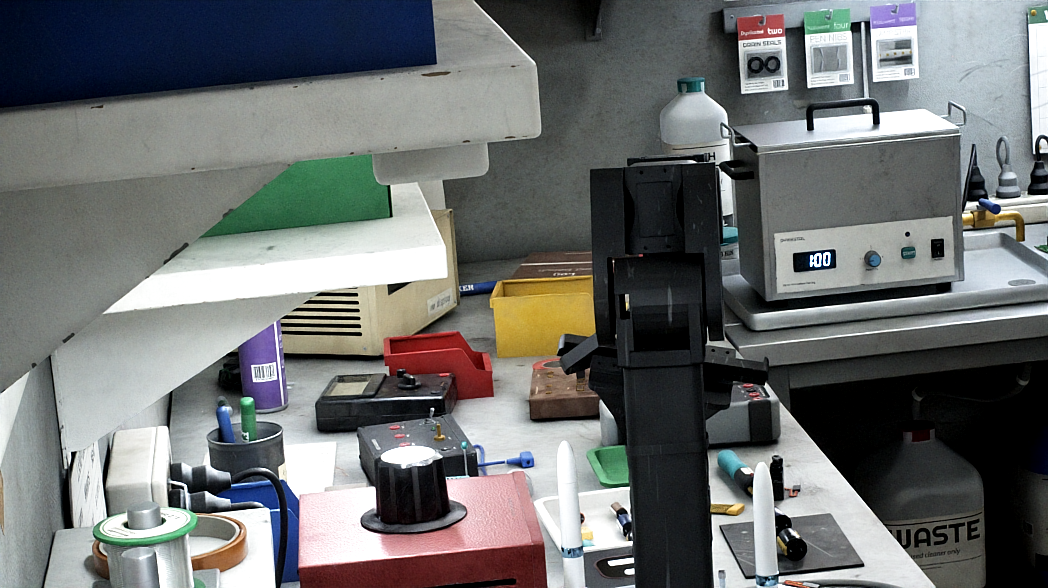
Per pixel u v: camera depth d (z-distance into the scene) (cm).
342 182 153.4
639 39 355.4
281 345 287.1
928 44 361.0
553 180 358.4
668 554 162.5
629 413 162.1
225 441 245.9
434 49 62.8
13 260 71.5
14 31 61.3
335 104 61.8
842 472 373.9
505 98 62.3
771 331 306.3
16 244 71.4
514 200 358.3
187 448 275.1
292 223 153.5
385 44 62.6
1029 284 318.4
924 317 307.2
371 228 151.4
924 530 336.8
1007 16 361.6
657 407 161.7
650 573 162.7
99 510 172.4
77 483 157.3
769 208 312.0
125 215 71.6
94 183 71.3
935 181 314.0
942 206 314.8
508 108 62.4
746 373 197.7
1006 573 365.1
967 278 324.5
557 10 353.0
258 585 131.2
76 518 154.0
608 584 210.2
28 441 135.0
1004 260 333.1
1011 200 354.3
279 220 153.3
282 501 192.8
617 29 354.7
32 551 131.3
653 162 174.6
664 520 162.3
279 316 154.5
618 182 163.0
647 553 162.7
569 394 274.4
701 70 357.6
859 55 360.1
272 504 236.9
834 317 307.0
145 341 153.7
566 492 200.8
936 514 336.6
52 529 143.2
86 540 140.9
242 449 240.9
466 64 62.4
